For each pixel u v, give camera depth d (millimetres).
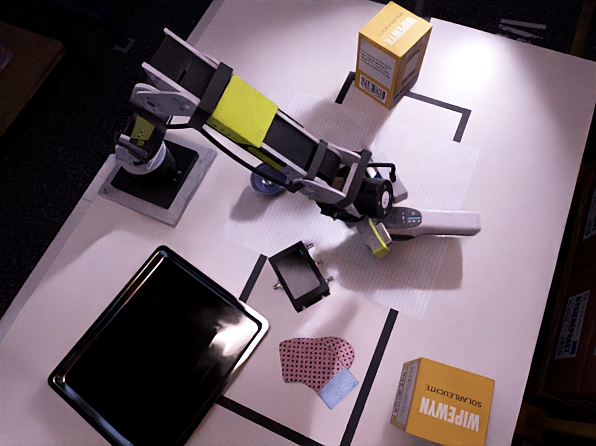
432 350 786
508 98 972
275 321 823
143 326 832
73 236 915
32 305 865
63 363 801
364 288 835
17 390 806
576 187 1589
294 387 778
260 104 574
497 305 808
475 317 802
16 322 855
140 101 574
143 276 864
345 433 745
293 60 1050
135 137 703
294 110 996
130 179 919
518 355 773
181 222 911
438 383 609
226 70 547
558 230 853
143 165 824
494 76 996
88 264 890
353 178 612
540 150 919
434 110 972
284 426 755
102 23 1932
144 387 790
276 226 894
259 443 748
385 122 968
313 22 1090
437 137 946
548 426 1208
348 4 1105
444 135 947
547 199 878
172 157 911
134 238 905
